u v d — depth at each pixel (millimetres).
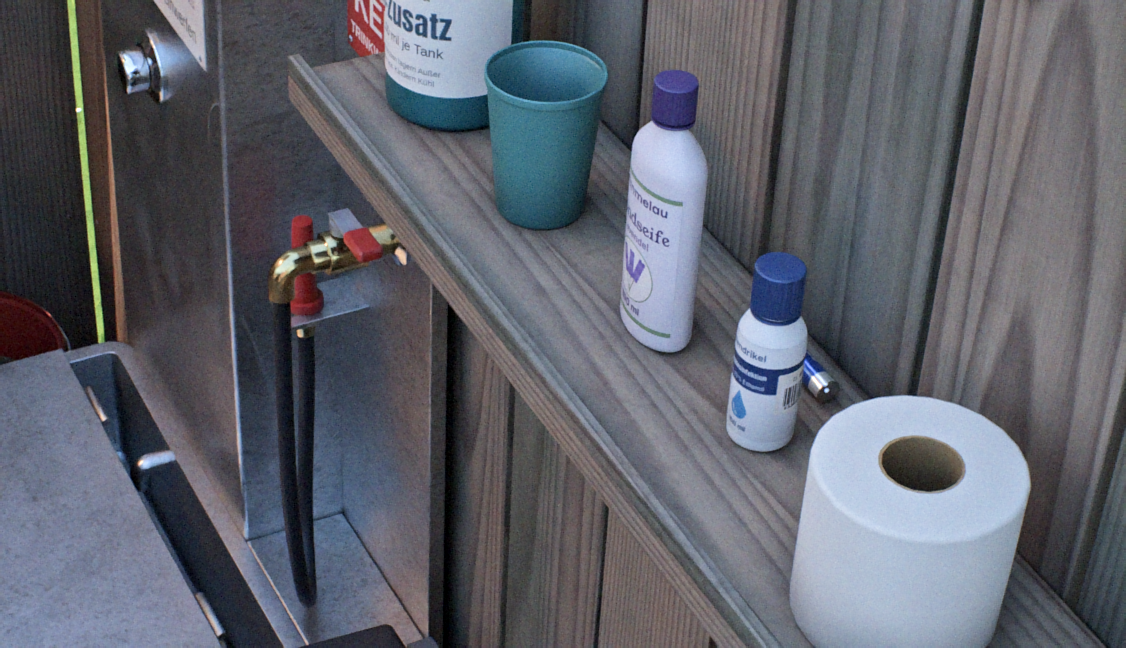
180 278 2096
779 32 1250
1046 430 1110
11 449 2205
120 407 2399
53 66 2862
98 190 2944
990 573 1047
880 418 1088
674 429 1228
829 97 1221
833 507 1039
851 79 1196
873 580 1041
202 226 1974
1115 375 1046
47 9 2809
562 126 1324
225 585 2165
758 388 1187
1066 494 1107
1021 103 1060
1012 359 1123
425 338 1823
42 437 2223
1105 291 1037
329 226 1784
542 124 1321
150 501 2377
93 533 2112
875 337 1242
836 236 1253
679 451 1214
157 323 2230
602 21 1453
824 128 1235
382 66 1532
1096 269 1039
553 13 1518
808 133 1252
